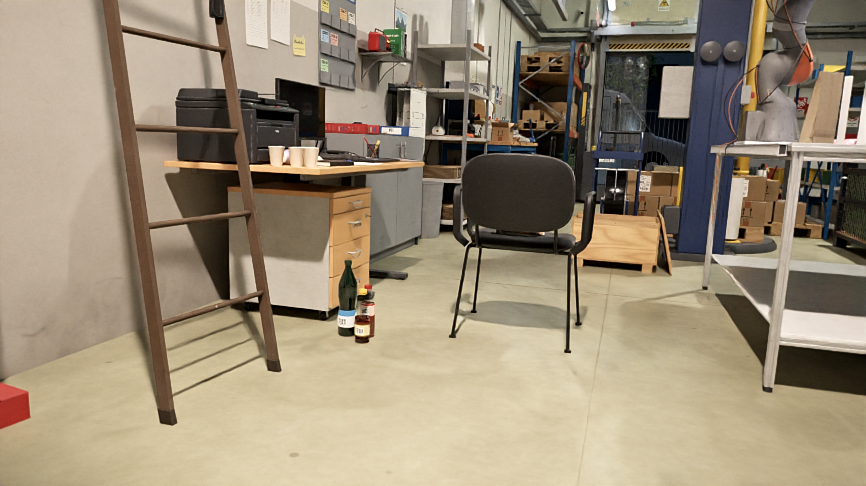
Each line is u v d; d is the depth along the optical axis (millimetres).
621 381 2356
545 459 1750
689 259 4967
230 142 2709
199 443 1773
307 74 4017
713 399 2214
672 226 5008
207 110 2721
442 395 2168
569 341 2665
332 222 2873
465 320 3096
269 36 3570
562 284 3980
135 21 2615
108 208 2560
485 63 8686
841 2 11372
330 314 3120
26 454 1681
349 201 3022
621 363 2553
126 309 2699
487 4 8516
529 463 1725
